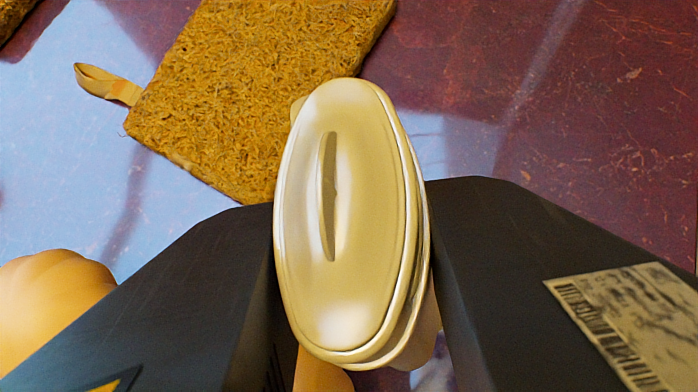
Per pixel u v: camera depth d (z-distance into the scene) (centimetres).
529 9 32.1
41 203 31.0
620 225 29.1
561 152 30.1
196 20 30.9
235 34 30.9
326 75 29.8
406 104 31.2
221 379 5.7
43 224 30.7
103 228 30.4
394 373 28.0
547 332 5.7
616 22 31.6
